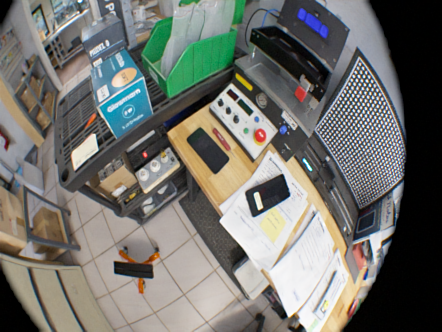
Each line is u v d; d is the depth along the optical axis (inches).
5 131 28.88
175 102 18.08
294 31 14.33
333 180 15.32
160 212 44.81
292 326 19.98
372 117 7.28
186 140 19.95
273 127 17.23
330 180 15.39
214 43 16.65
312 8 10.37
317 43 12.17
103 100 11.87
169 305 31.31
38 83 51.28
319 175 16.07
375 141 7.39
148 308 30.29
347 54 10.30
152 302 31.46
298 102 14.55
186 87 18.93
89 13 87.38
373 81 5.52
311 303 8.30
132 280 34.51
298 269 11.24
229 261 37.58
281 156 18.23
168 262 37.98
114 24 13.34
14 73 28.05
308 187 16.35
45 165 51.09
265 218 14.99
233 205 15.88
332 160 16.42
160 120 18.39
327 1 8.55
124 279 34.29
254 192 16.05
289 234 13.76
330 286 8.00
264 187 16.23
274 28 16.05
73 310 16.78
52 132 60.70
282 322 23.67
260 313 27.40
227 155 18.47
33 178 39.77
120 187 27.88
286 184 16.20
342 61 11.87
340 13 7.61
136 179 30.35
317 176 16.08
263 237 14.04
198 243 40.72
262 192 16.00
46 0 62.06
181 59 15.31
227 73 21.07
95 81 13.41
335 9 8.07
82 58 97.47
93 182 23.91
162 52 21.58
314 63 13.61
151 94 18.71
